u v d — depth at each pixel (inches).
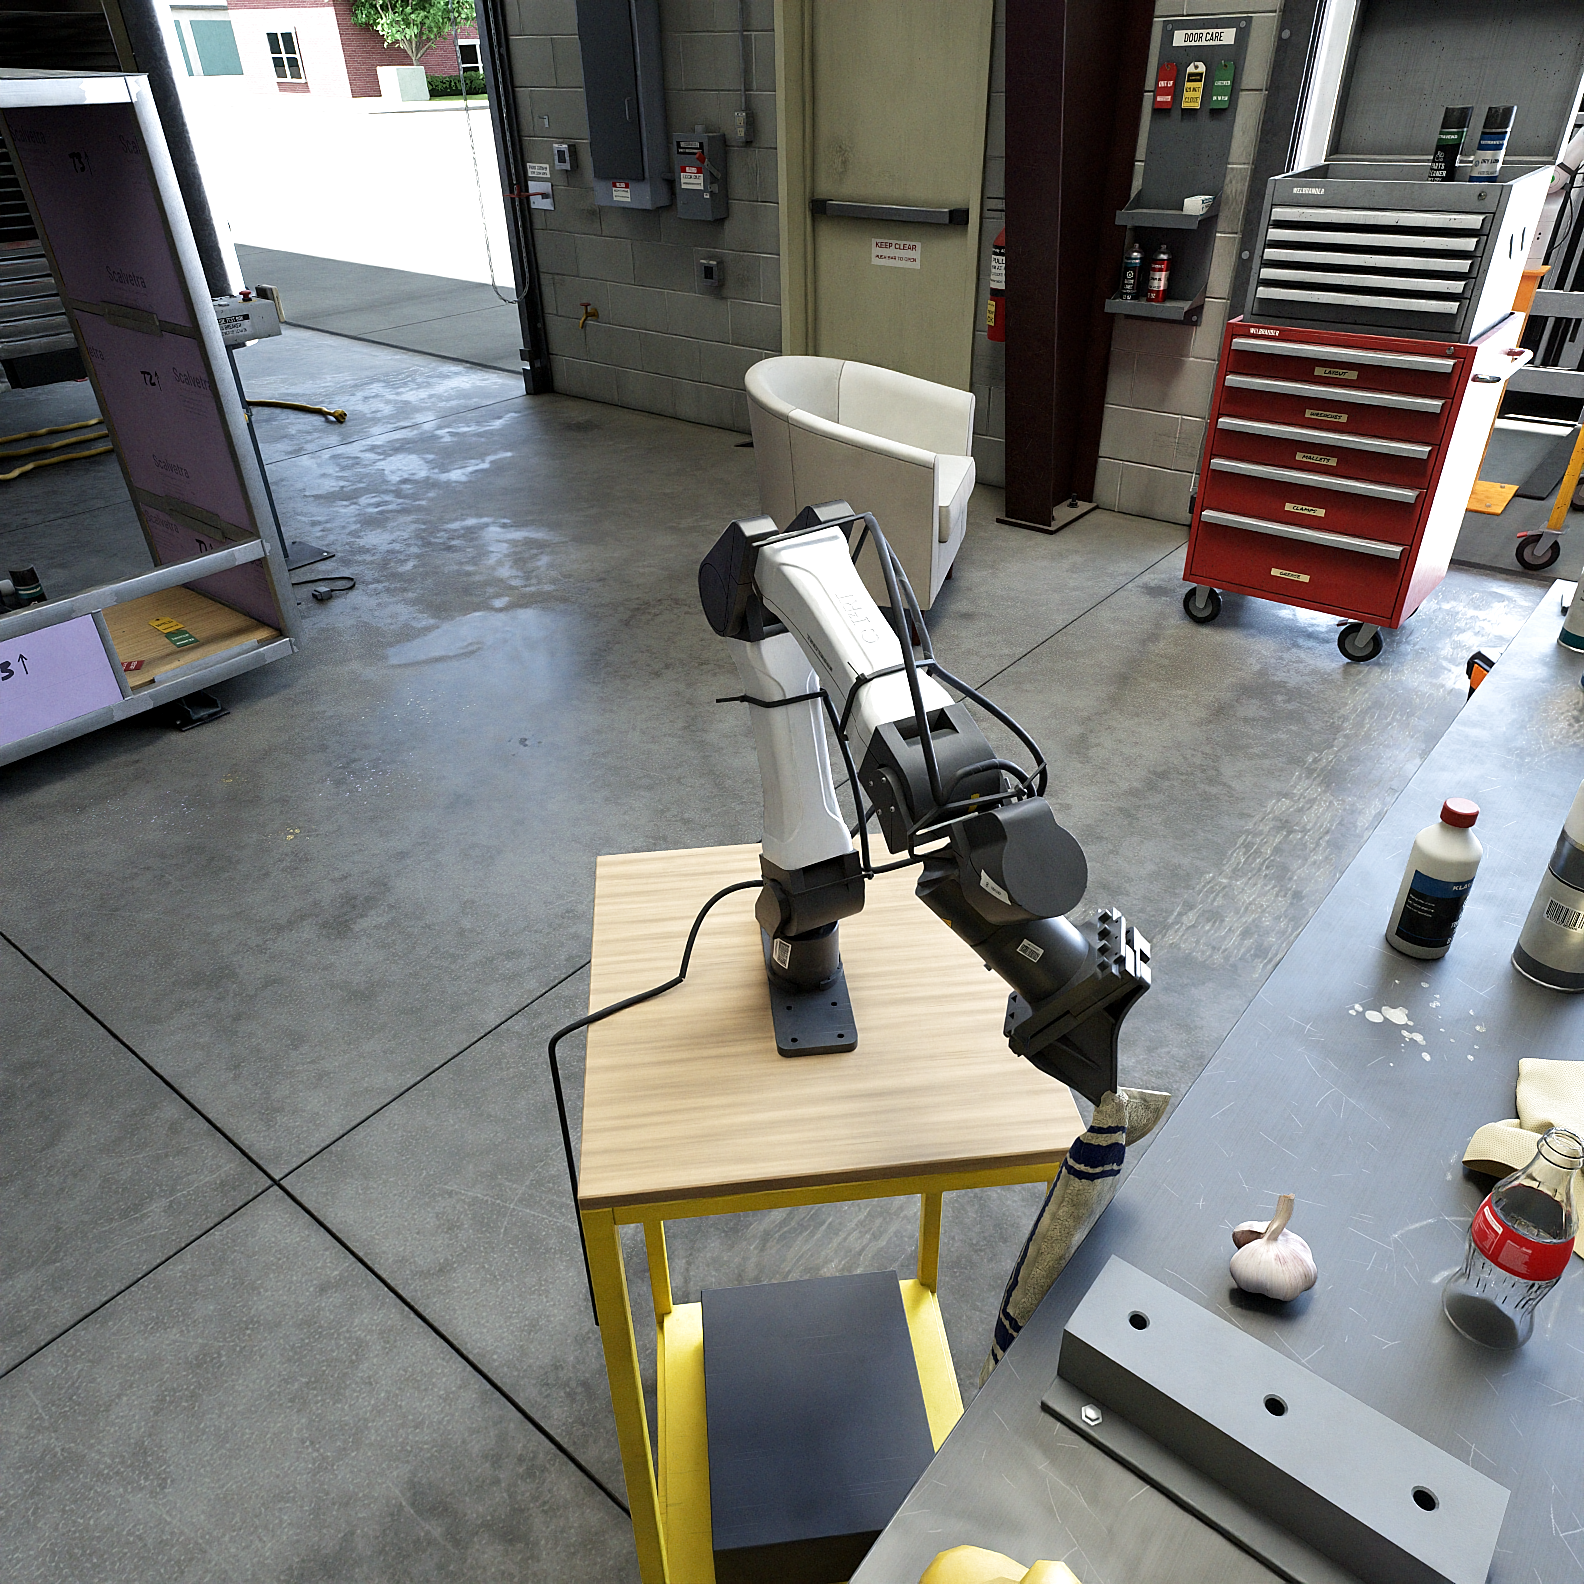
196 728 135.44
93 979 99.44
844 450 135.82
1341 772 121.58
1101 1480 28.90
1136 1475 28.98
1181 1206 35.36
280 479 212.03
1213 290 164.97
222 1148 83.86
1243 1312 32.49
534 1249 76.10
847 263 206.67
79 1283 75.26
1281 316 130.81
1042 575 167.20
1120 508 187.15
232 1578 60.82
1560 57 122.22
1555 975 42.53
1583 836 40.10
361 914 105.77
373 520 193.09
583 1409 67.30
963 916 29.76
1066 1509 28.36
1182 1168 36.52
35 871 112.68
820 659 32.91
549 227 239.96
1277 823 114.18
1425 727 128.77
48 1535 62.94
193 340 123.44
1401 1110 38.30
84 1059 91.65
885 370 156.63
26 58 191.37
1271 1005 42.43
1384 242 120.79
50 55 193.65
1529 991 42.80
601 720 134.81
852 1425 56.07
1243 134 154.90
